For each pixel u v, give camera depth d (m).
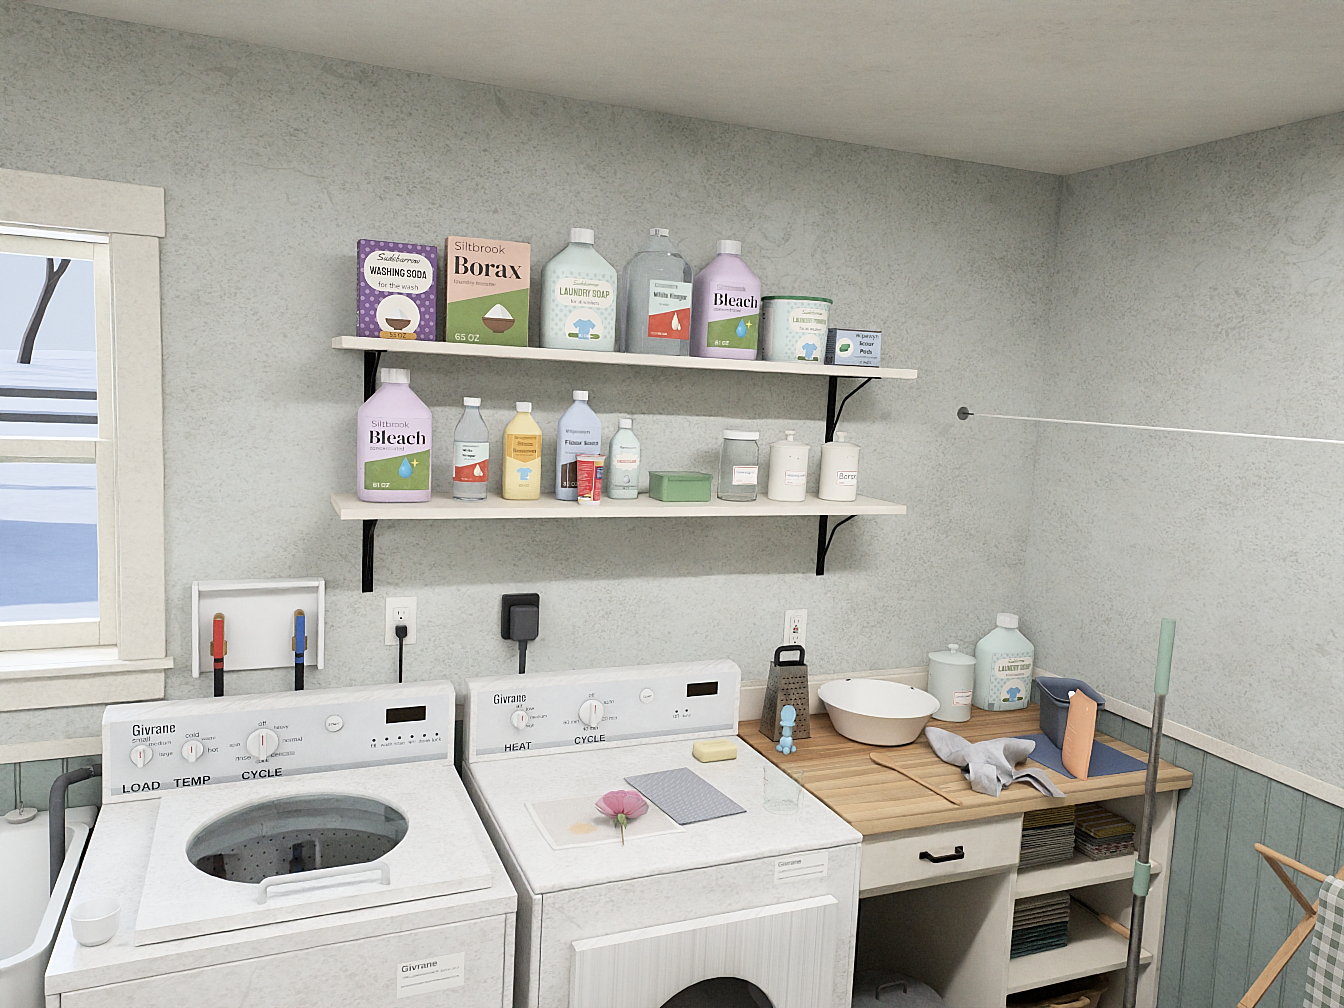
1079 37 1.779
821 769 2.383
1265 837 2.330
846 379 2.698
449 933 1.683
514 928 1.729
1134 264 2.657
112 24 1.956
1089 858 2.574
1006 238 2.838
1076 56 1.878
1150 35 1.758
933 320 2.781
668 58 1.992
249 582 2.146
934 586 2.906
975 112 2.275
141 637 2.100
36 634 2.143
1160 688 2.136
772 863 1.942
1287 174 2.277
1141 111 2.218
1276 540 2.298
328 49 2.057
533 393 2.369
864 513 2.467
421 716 2.215
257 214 2.093
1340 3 1.598
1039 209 2.869
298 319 2.150
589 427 2.267
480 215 2.267
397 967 1.656
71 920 1.519
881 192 2.662
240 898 1.623
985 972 2.438
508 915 1.721
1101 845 2.565
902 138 2.537
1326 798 2.192
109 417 2.169
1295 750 2.262
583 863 1.841
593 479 2.210
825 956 1.980
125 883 1.709
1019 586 3.029
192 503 2.118
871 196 2.652
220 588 2.115
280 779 2.118
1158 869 2.557
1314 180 2.222
